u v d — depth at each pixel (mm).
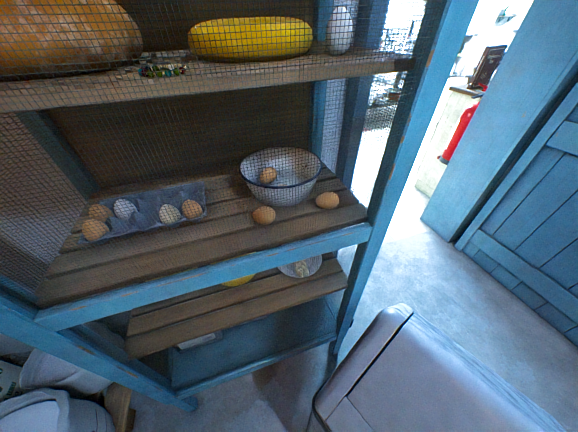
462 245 1551
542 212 1125
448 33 262
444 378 363
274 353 861
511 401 353
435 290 1375
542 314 1225
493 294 1345
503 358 1101
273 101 650
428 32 269
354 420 433
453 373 361
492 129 1227
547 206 1102
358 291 662
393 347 412
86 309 366
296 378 1064
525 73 1055
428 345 390
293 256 450
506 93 1136
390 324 422
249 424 951
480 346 1142
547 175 1077
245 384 1053
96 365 479
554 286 1137
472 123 1313
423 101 310
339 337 898
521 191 1184
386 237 1712
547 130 1031
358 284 631
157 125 599
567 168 1011
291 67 291
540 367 1071
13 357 1026
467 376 357
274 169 617
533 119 1064
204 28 324
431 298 1338
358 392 436
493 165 1261
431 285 1401
